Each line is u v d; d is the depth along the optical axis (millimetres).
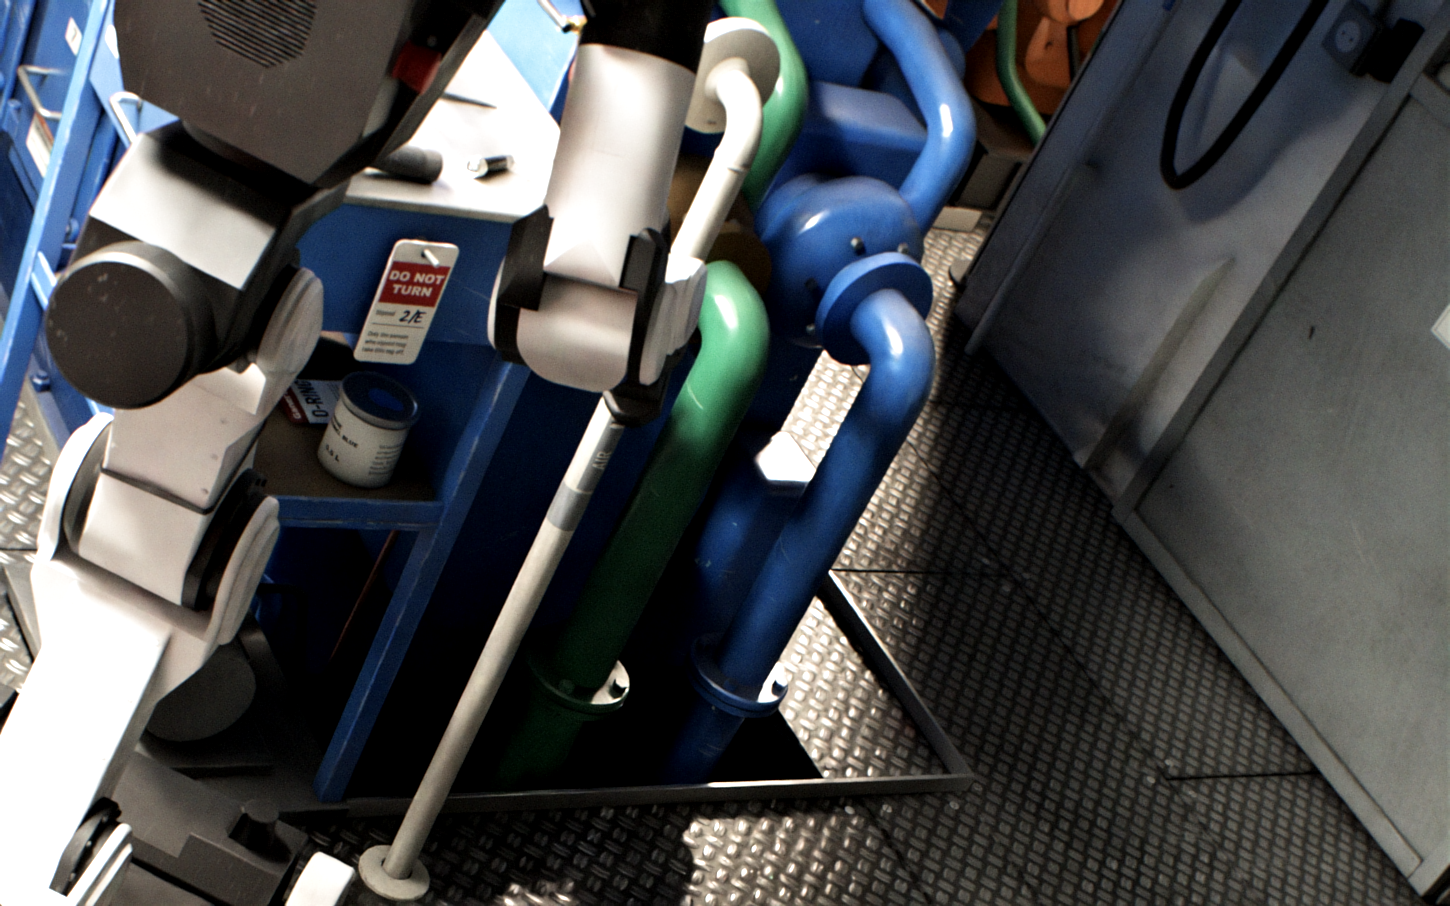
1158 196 4166
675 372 2960
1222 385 4032
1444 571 3683
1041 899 3346
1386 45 3683
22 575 2875
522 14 2548
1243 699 3998
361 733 2765
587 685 2957
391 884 2813
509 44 2573
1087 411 4346
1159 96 4147
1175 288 4149
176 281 1643
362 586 3136
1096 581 4081
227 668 2685
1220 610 4070
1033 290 4440
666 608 3313
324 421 2594
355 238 2215
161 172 1690
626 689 2991
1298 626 3931
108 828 2221
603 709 2953
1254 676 4002
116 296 1643
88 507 2082
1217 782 3770
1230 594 4049
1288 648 3952
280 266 1754
